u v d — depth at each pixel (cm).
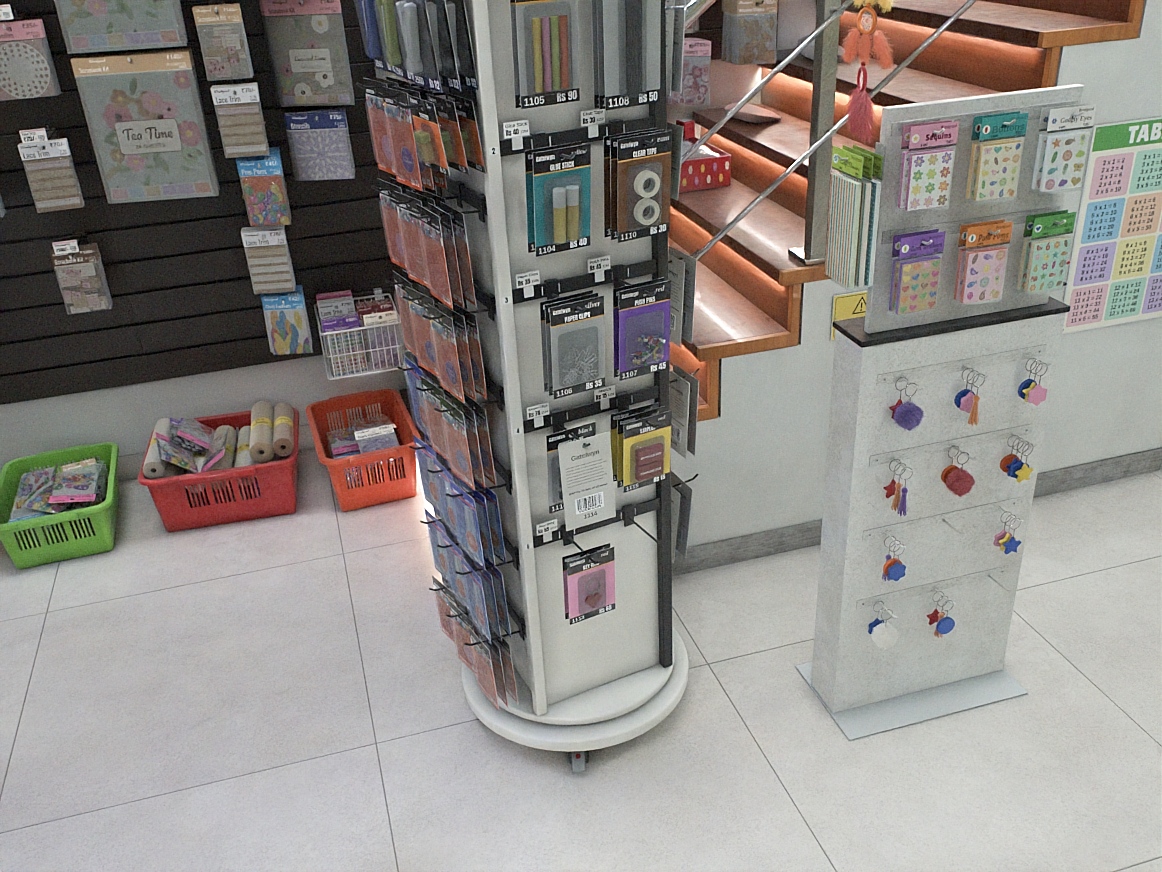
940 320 201.9
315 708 249.6
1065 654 252.7
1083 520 302.2
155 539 318.7
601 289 189.5
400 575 295.6
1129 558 285.1
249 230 307.6
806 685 247.9
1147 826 207.6
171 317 330.7
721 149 339.8
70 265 300.9
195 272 326.7
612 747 233.6
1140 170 272.5
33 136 277.0
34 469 334.3
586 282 185.8
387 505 329.2
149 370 336.2
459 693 251.7
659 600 227.0
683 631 267.7
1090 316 289.4
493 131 166.6
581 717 222.5
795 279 258.5
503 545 201.9
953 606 234.3
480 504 198.2
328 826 218.2
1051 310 204.6
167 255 323.7
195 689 257.8
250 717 248.1
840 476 214.4
